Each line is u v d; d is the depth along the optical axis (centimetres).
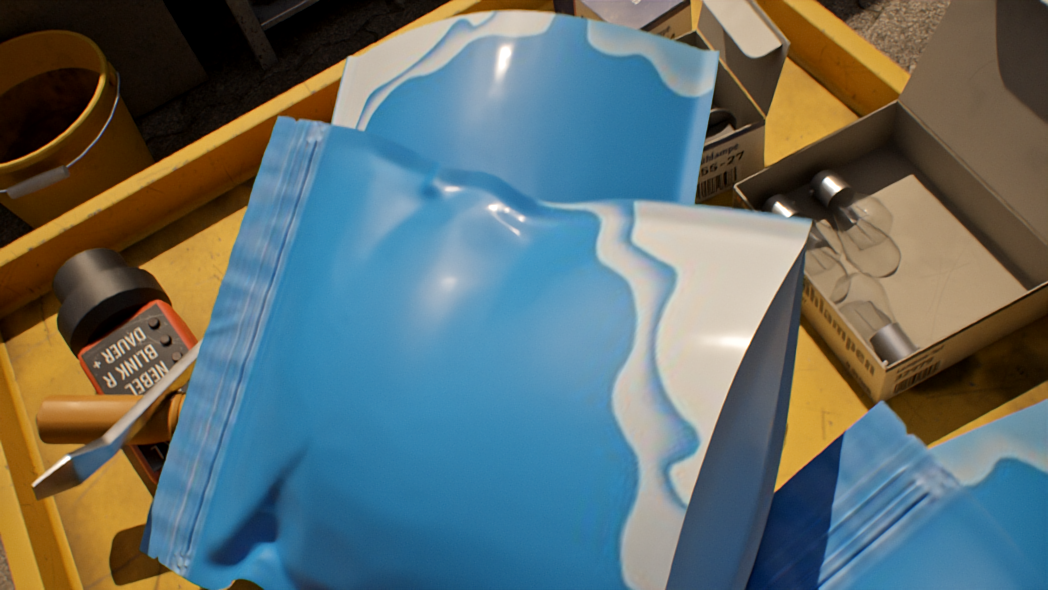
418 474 32.5
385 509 33.4
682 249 32.3
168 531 43.6
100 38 166.8
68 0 159.8
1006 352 45.9
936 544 30.0
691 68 46.4
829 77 56.1
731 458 29.4
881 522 31.1
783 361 31.2
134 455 51.7
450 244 36.4
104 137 150.2
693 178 44.5
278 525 38.9
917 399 45.5
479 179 38.2
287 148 44.7
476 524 31.0
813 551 32.1
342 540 35.1
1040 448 36.0
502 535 30.4
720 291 30.4
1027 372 45.2
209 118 178.1
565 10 59.7
